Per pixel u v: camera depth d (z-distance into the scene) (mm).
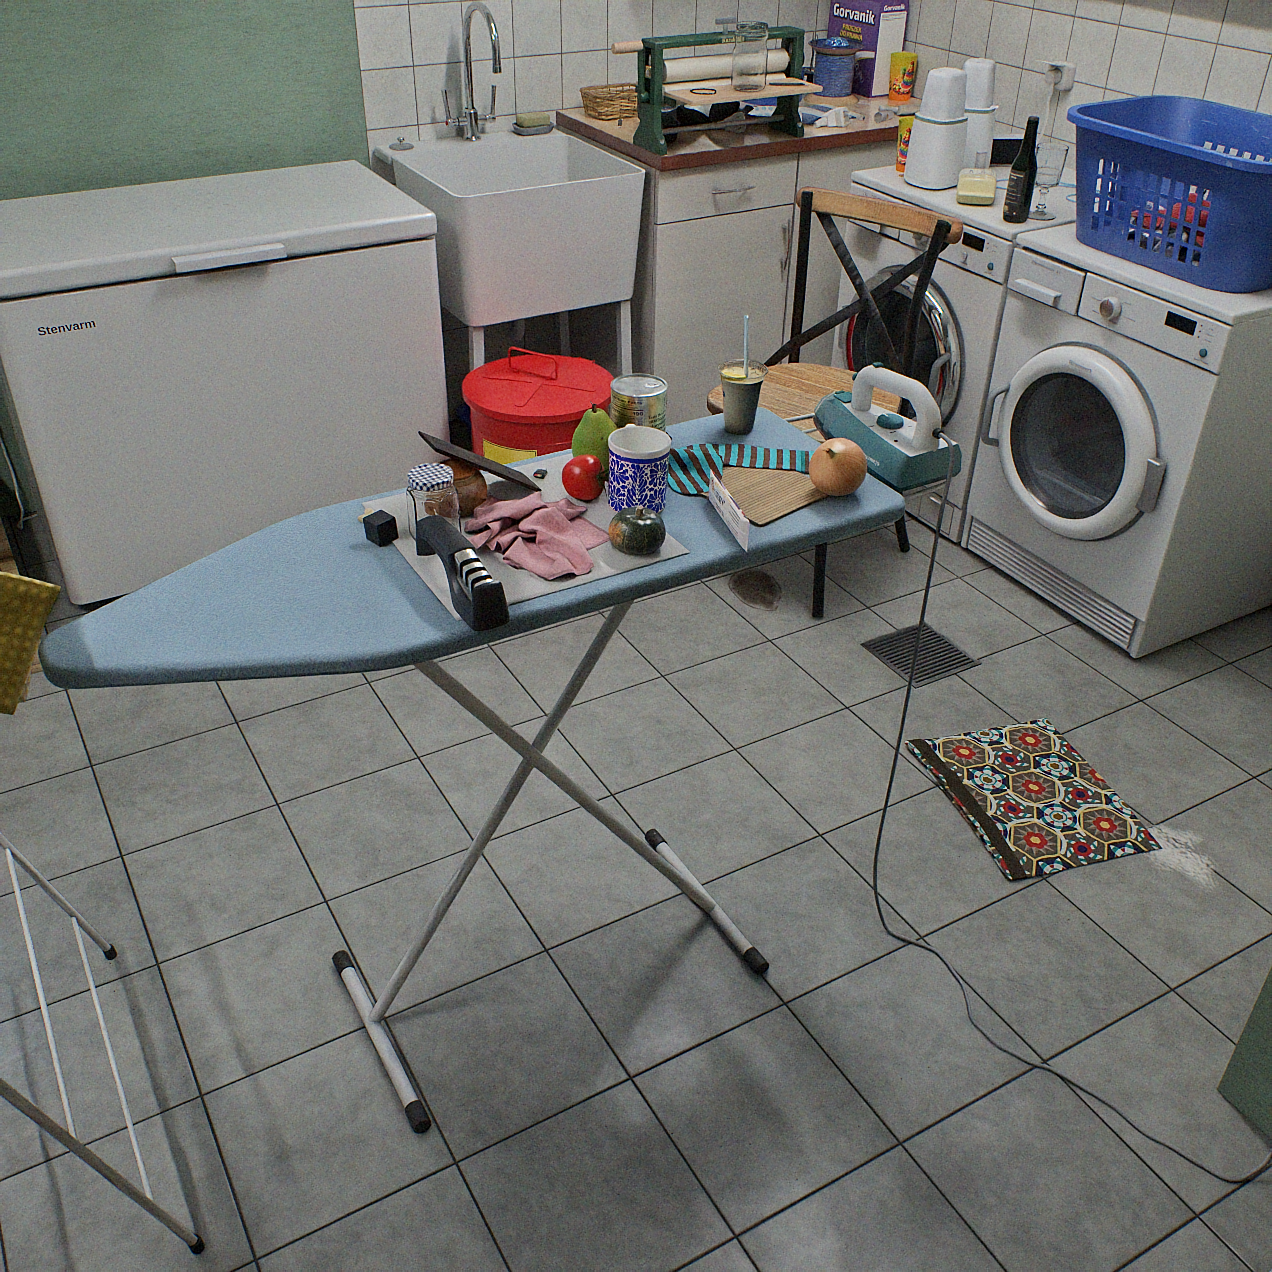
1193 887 2353
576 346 3964
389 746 2659
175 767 2594
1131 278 2650
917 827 2476
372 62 3333
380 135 3439
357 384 3086
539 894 2314
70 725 2703
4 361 2670
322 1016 2080
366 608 1501
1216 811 2528
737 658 2943
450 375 3914
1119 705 2814
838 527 1696
